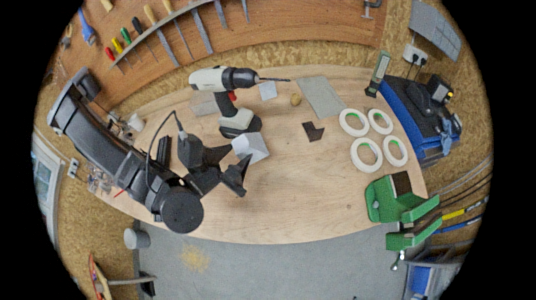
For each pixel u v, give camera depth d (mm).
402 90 404
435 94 291
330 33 362
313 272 793
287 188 351
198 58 454
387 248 178
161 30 302
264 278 829
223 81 261
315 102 486
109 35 187
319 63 513
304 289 717
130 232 930
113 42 211
